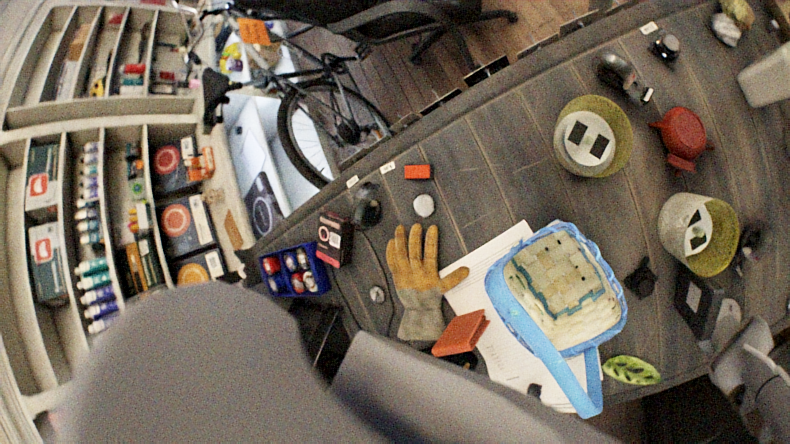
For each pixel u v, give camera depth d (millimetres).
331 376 558
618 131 262
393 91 1436
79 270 572
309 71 1165
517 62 352
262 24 1022
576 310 348
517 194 398
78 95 676
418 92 1357
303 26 1735
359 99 1368
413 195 501
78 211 714
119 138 920
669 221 255
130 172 937
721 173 192
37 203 400
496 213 423
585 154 294
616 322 257
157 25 1184
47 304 409
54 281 439
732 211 145
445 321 514
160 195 1136
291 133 981
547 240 376
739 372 103
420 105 1367
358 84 1556
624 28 235
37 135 383
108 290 666
